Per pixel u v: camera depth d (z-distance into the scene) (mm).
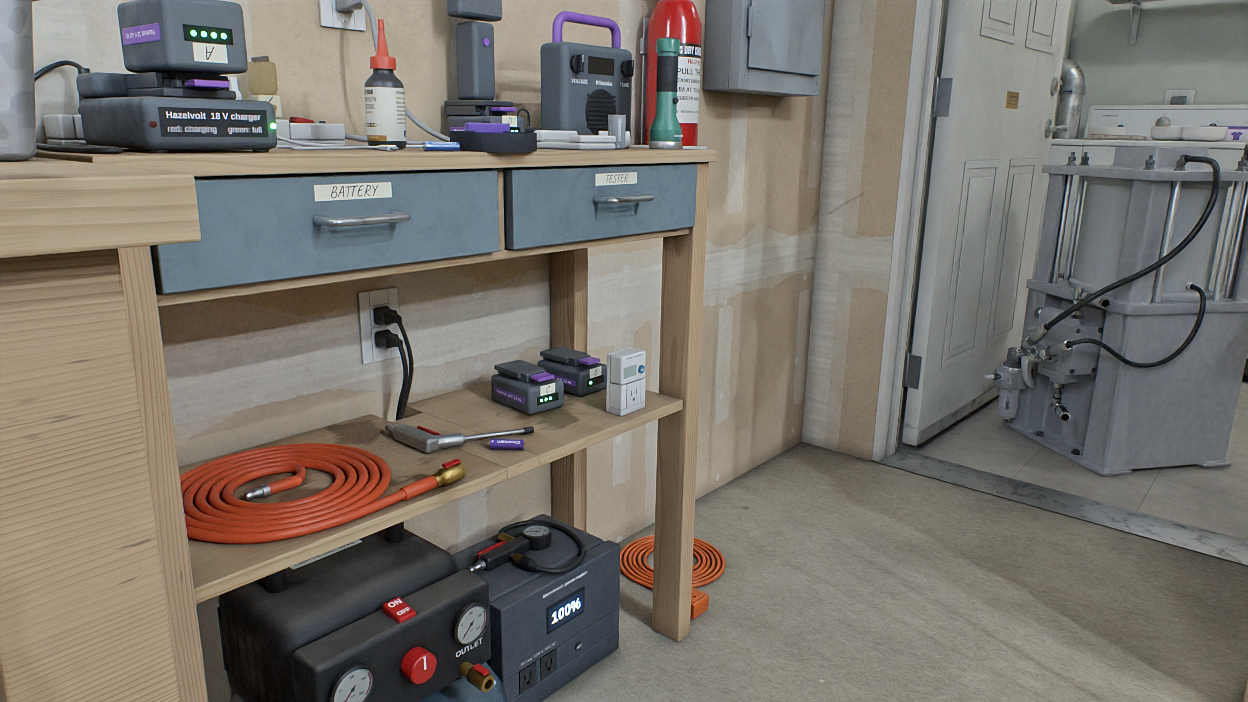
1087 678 1457
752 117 2030
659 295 1866
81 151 716
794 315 2377
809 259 2387
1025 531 1997
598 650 1464
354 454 1130
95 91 798
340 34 1179
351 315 1272
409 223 919
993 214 2604
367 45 1214
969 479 2274
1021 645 1548
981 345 2746
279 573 997
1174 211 2199
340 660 914
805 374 2496
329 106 1185
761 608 1654
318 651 922
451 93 1342
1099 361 2335
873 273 2305
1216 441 2391
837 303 2393
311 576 1038
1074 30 4079
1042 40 2649
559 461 1663
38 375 452
